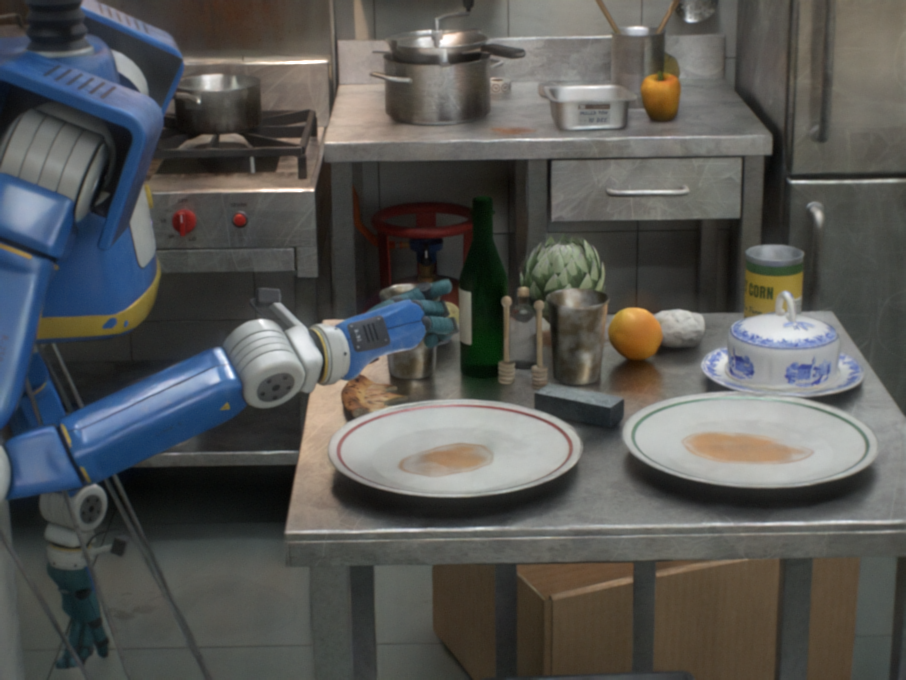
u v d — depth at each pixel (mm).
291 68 4068
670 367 2269
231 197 3553
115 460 1840
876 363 3615
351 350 1912
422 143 3542
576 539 1826
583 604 2930
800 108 3453
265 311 4309
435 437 2044
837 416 2051
